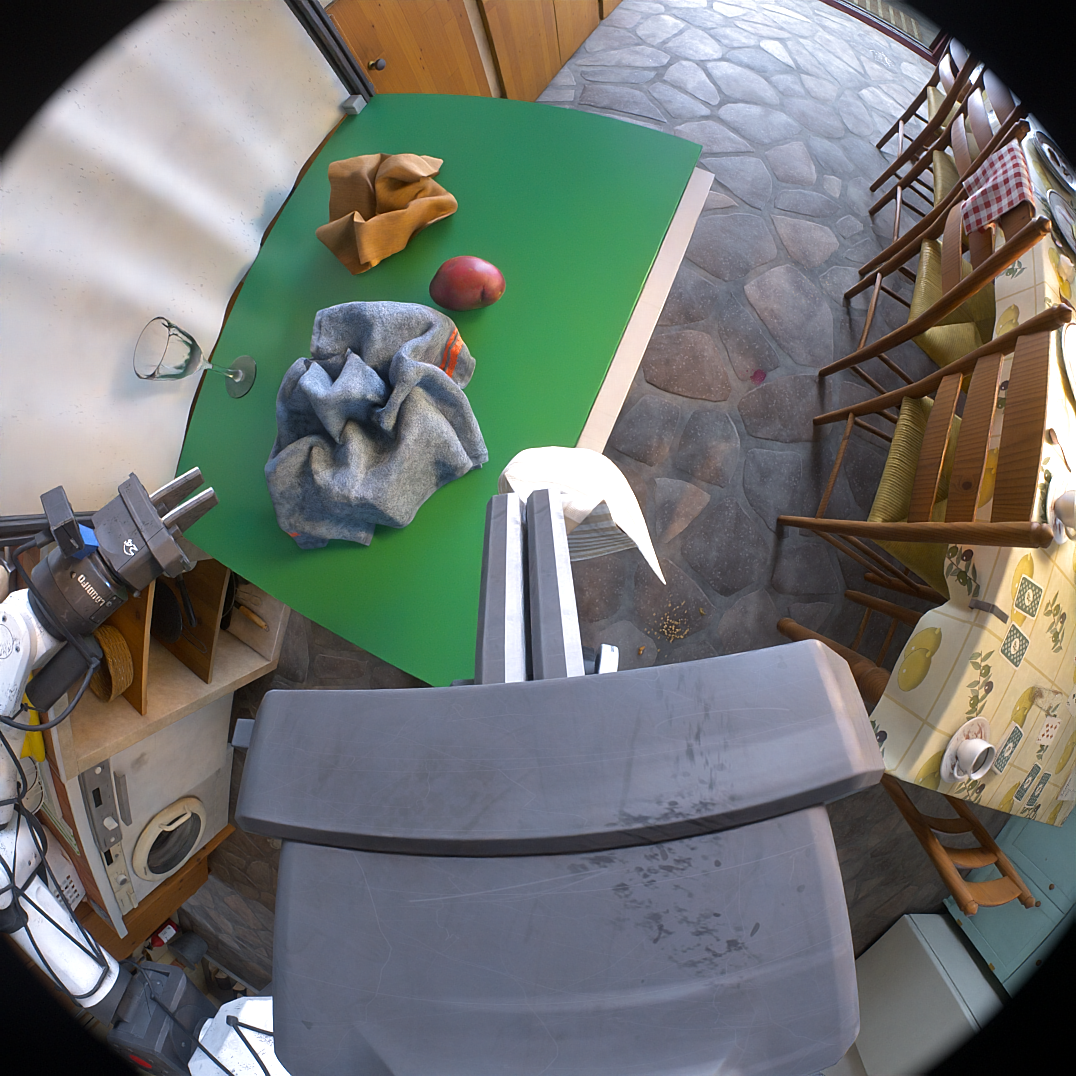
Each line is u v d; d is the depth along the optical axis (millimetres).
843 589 1147
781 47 900
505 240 472
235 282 518
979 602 441
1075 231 256
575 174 450
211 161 341
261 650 1363
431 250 484
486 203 469
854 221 1004
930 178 897
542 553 94
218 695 1099
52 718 487
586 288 467
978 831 533
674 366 1156
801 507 1146
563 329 475
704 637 1218
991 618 410
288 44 284
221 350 537
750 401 1136
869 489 1106
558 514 104
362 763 54
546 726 55
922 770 442
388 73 554
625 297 462
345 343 431
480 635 81
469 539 512
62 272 240
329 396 400
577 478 173
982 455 401
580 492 151
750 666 57
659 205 442
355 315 415
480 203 470
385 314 411
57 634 240
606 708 56
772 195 1043
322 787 51
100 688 752
